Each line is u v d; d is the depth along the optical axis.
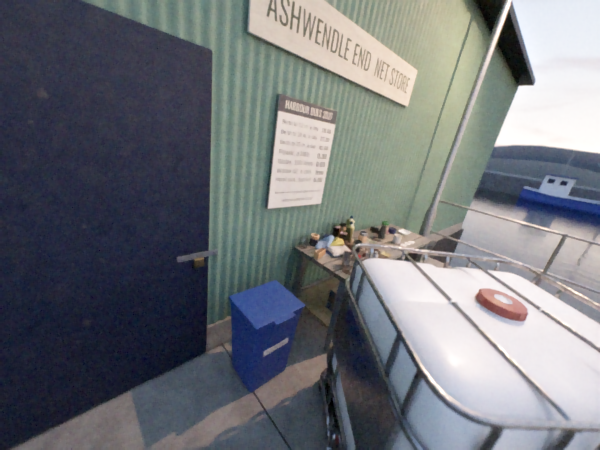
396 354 0.898
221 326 1.995
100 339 1.380
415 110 2.912
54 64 0.925
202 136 1.362
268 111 1.621
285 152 1.791
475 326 0.982
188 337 1.785
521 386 0.759
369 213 3.036
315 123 1.887
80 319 1.279
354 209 2.759
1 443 1.244
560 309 1.234
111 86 1.047
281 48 1.526
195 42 1.217
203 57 1.234
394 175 3.129
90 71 0.992
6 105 0.885
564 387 0.782
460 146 4.436
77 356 1.332
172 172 1.323
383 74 2.231
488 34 3.519
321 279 2.810
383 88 2.303
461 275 1.437
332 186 2.347
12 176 0.952
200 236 1.566
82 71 0.977
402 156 3.096
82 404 1.443
